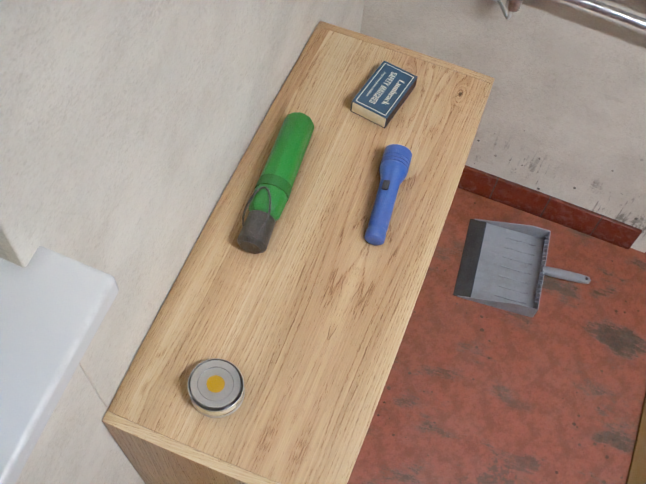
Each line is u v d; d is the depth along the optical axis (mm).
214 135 1070
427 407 1856
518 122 1892
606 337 1976
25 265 674
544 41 1652
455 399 1870
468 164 2098
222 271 1136
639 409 1879
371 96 1285
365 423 1036
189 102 931
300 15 1271
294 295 1124
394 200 1188
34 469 841
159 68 808
